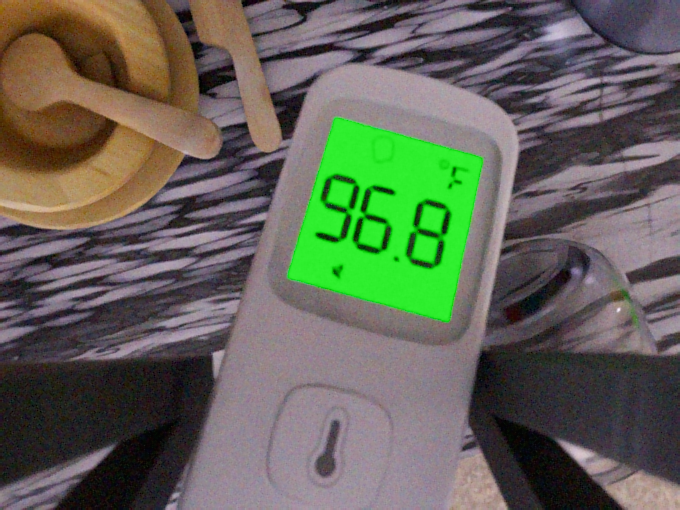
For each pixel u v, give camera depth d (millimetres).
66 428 59
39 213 269
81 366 68
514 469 81
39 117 266
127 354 291
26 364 69
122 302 288
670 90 288
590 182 292
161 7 262
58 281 286
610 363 59
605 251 296
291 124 282
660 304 300
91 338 289
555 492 75
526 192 291
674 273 299
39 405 54
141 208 284
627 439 54
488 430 91
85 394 63
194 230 286
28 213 269
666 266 298
